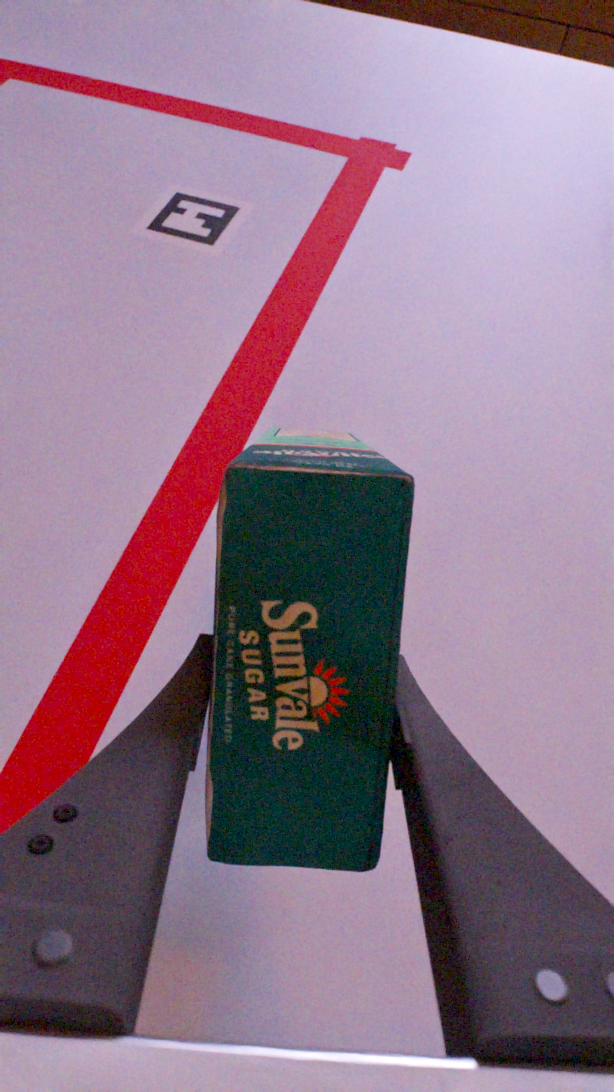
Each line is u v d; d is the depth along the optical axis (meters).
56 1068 0.067
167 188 0.602
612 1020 0.083
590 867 0.319
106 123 0.660
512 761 0.344
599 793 0.338
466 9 1.092
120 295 0.520
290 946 0.294
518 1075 0.073
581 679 0.371
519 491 0.439
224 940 0.294
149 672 0.359
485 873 0.103
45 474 0.424
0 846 0.096
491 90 0.748
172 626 0.374
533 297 0.549
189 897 0.302
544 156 0.674
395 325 0.519
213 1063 0.070
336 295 0.535
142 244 0.556
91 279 0.529
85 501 0.415
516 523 0.425
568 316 0.539
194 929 0.296
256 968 0.289
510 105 0.731
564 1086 0.071
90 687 0.352
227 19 0.811
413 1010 0.284
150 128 0.659
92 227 0.565
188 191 0.602
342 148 0.657
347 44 0.790
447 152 0.666
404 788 0.134
